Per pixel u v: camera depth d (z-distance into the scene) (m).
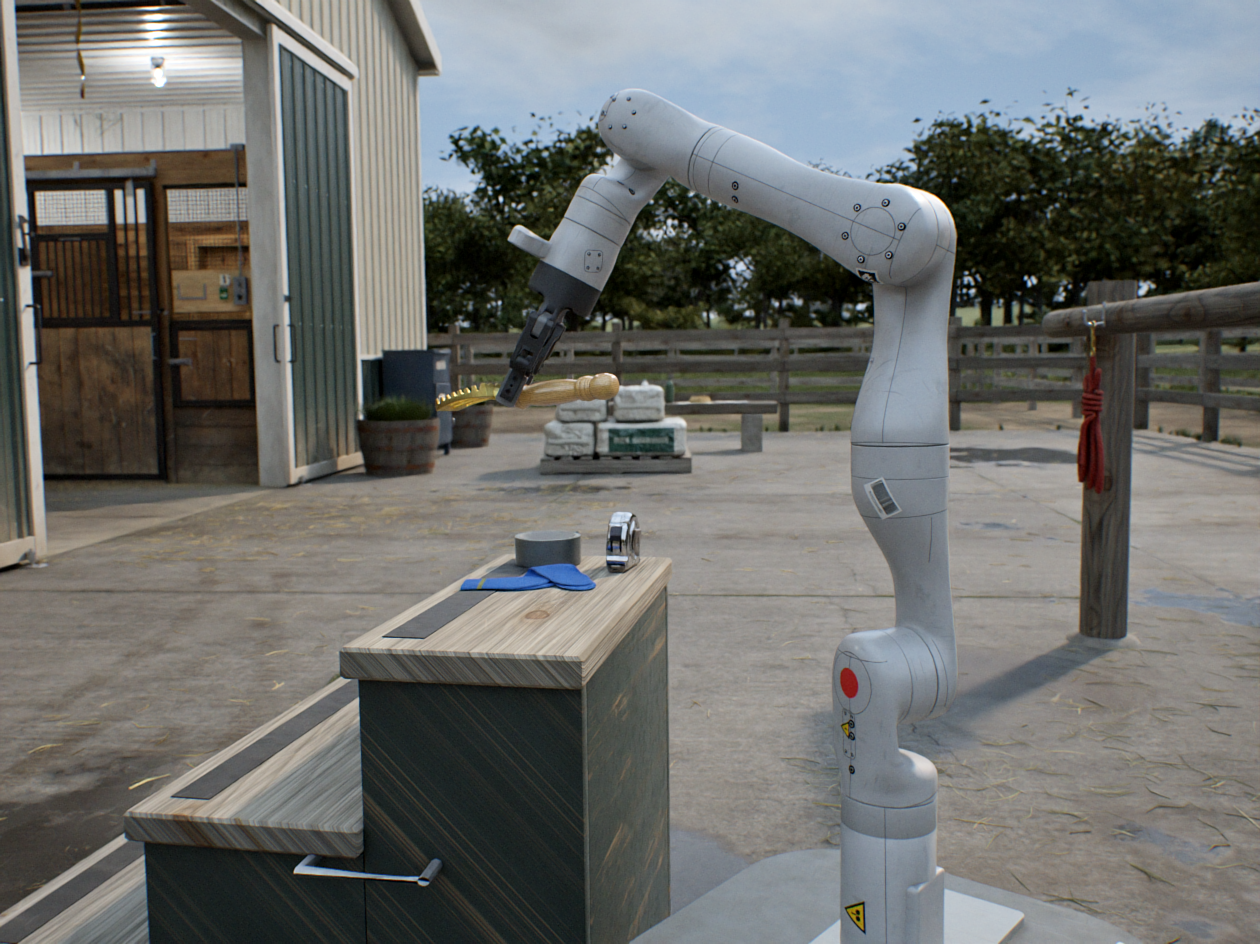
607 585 1.541
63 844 2.173
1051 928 1.208
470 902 1.237
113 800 2.389
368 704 1.239
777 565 4.989
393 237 11.194
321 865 1.268
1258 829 2.170
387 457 9.082
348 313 9.663
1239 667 3.283
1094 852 2.079
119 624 4.017
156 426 8.627
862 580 4.630
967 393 13.645
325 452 9.106
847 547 5.436
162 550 5.612
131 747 2.720
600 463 9.064
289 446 8.311
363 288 10.297
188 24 9.296
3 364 5.066
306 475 8.640
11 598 4.493
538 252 1.221
